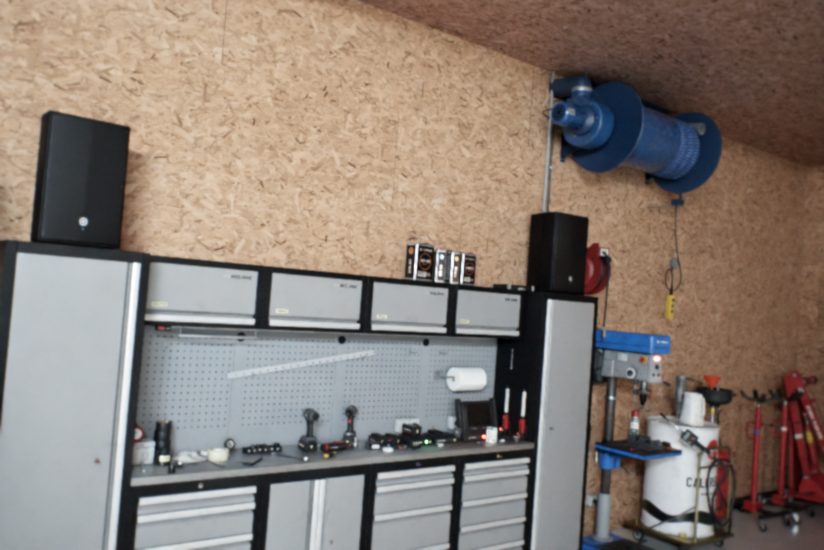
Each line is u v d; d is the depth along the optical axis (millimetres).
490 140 5323
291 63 4325
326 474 3978
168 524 3452
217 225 4060
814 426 7649
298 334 4343
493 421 5050
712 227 7169
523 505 4928
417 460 4364
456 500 4559
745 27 4570
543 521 5053
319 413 4439
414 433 4586
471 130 5208
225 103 4078
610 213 6189
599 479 6155
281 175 4296
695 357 7021
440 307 4691
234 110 4111
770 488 7966
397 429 4765
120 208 3360
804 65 5151
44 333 3112
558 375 5124
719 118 6646
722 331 7312
